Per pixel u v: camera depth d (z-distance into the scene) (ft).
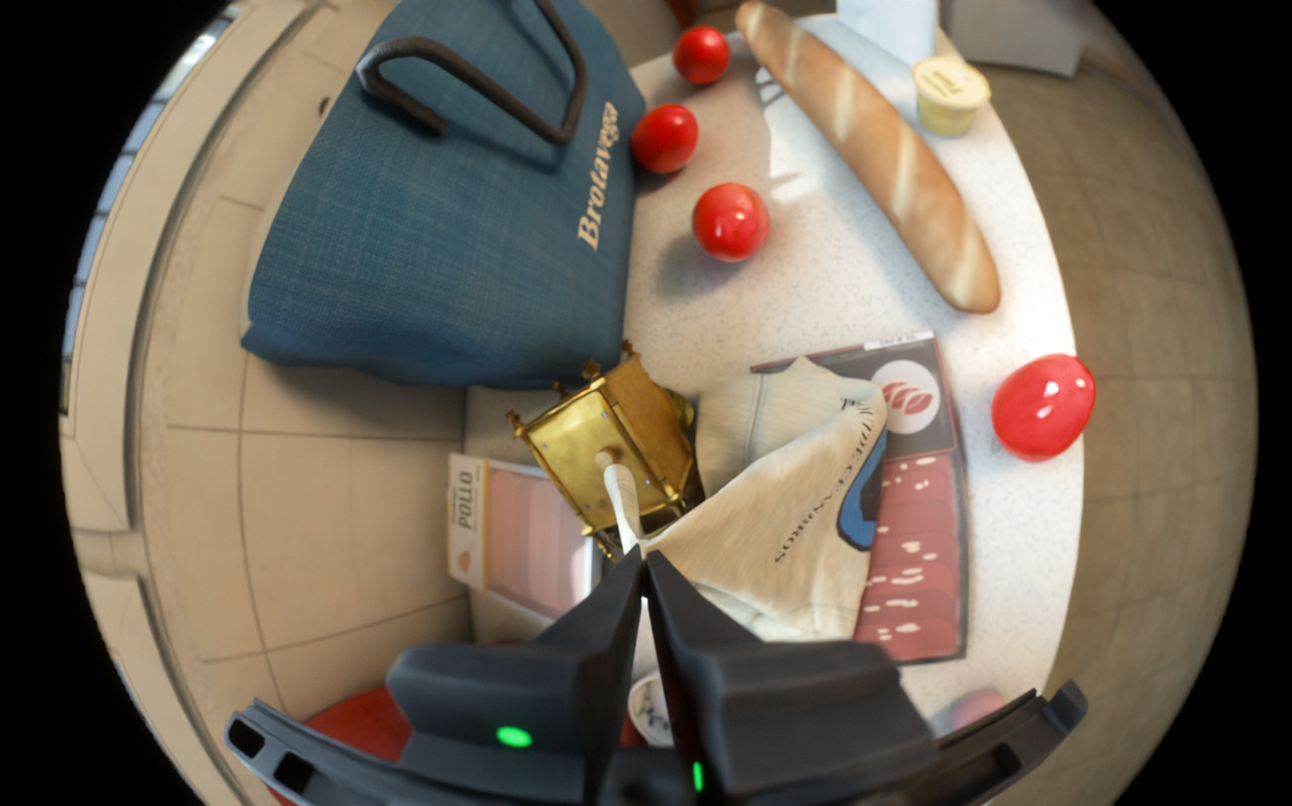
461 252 0.523
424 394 1.220
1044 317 0.582
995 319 0.642
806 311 0.845
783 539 0.549
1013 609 0.565
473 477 1.112
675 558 0.400
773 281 0.886
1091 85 1.387
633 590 0.290
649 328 1.033
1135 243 1.560
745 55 0.956
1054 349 0.570
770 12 0.759
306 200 0.304
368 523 0.990
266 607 0.631
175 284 0.428
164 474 0.421
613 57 0.835
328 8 0.517
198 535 0.487
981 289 0.564
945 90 0.549
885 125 0.621
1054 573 0.527
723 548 0.441
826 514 0.607
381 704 0.648
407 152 0.416
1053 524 0.546
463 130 0.487
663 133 0.835
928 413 0.677
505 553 1.027
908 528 0.676
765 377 0.801
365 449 1.004
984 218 0.648
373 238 0.397
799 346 0.848
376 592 0.976
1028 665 0.515
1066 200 1.970
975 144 0.643
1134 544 1.544
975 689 0.570
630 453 0.682
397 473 1.107
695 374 0.962
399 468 1.116
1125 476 1.694
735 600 0.710
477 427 1.337
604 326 0.922
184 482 0.470
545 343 0.725
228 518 0.580
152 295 0.360
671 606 0.251
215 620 0.471
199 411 0.524
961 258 0.579
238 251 0.586
